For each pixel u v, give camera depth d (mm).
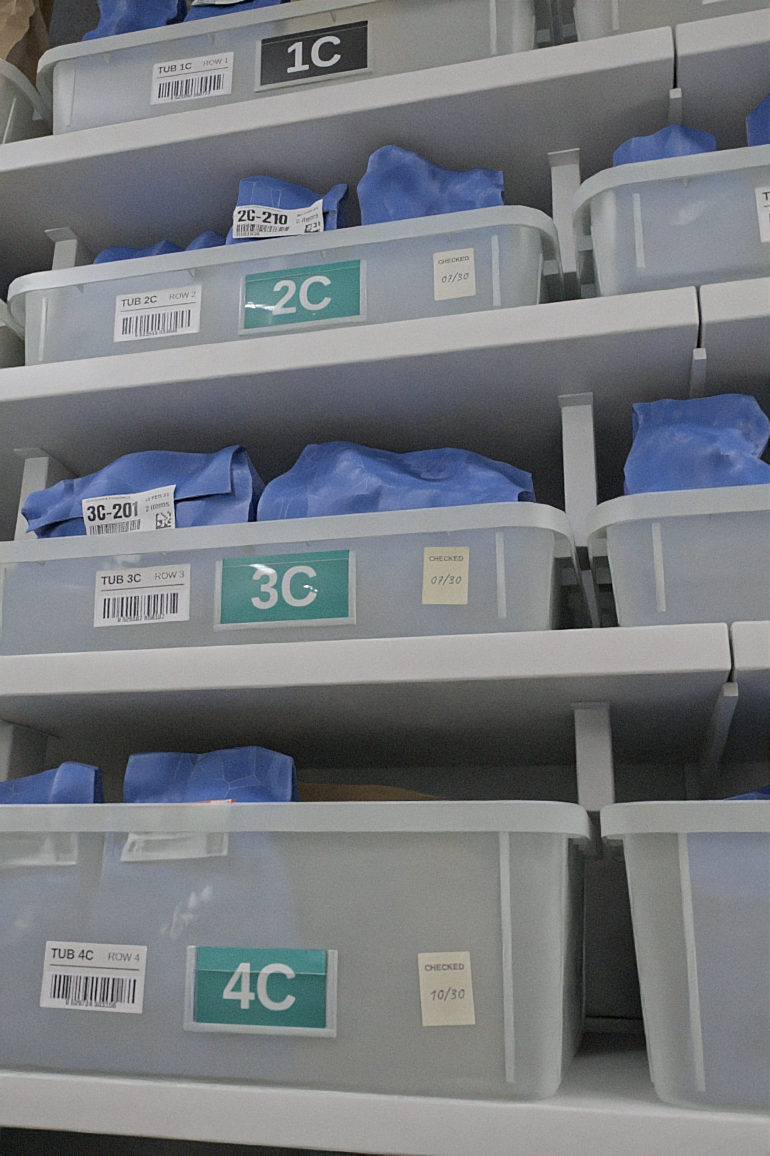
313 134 777
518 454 820
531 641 597
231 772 662
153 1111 566
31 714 732
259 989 564
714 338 651
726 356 672
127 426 784
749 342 655
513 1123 521
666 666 574
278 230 778
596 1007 870
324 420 769
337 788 754
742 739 782
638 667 578
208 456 763
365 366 692
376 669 615
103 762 968
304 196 805
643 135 773
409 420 767
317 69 782
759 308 628
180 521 713
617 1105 524
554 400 733
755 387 710
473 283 697
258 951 569
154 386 723
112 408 756
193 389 726
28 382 747
